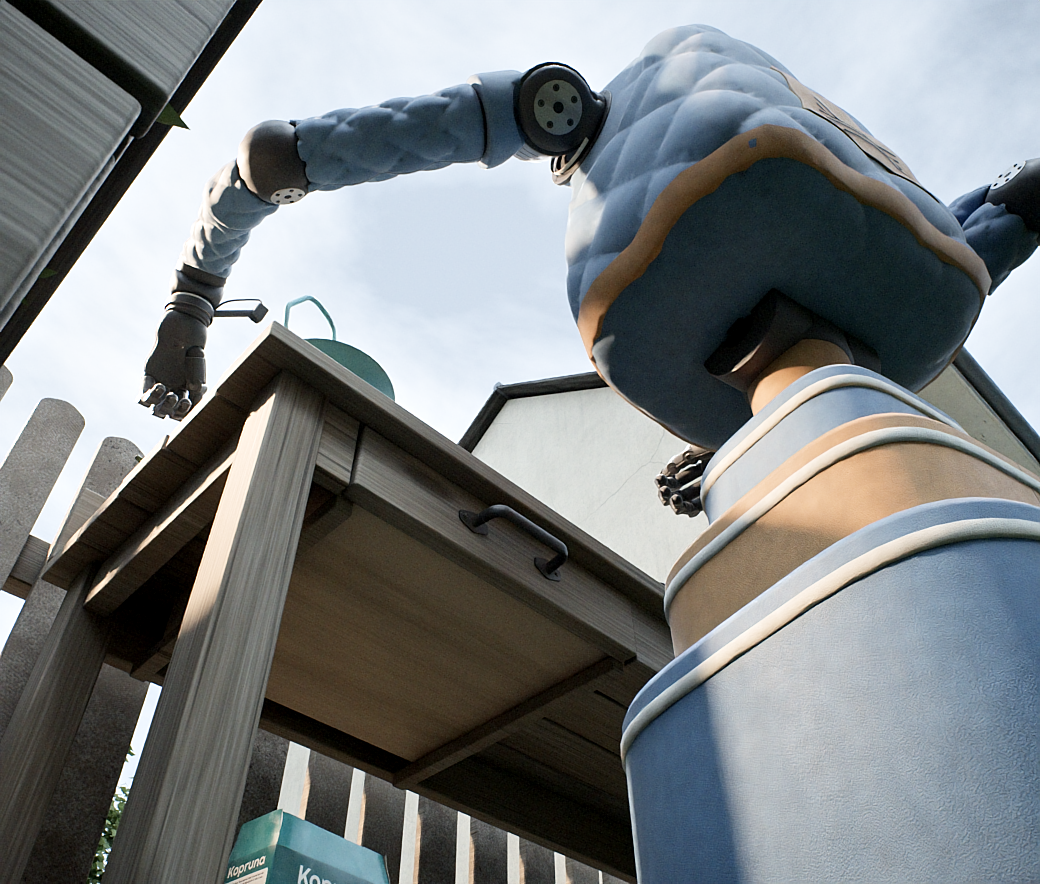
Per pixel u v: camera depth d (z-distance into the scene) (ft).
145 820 1.771
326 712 3.707
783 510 2.001
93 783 3.566
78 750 3.592
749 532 2.073
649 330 2.885
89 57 0.947
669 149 2.800
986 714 1.309
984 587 1.437
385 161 3.379
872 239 2.721
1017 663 1.337
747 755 1.631
